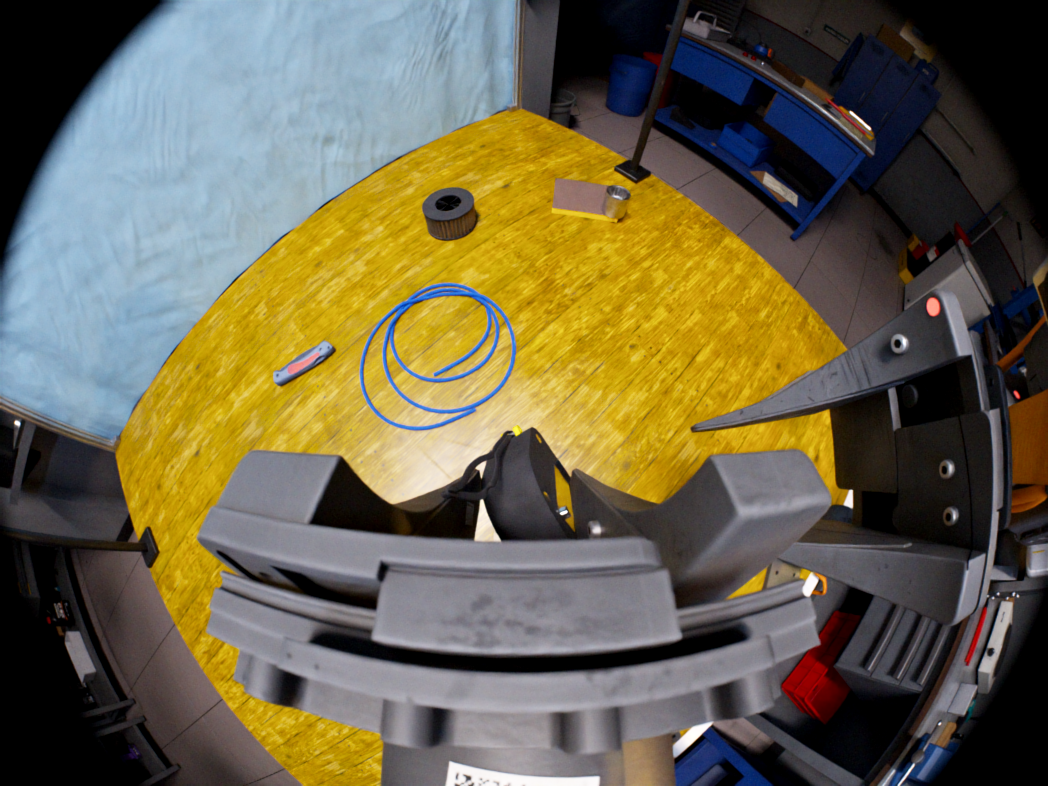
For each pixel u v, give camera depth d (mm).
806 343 511
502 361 468
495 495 142
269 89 276
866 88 1123
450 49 435
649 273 527
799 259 1598
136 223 236
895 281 1724
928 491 59
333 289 495
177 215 304
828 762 298
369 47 331
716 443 448
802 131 1073
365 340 470
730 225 1614
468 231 530
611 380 467
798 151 2168
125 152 139
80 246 149
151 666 697
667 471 434
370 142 522
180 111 177
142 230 255
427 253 519
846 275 1623
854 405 109
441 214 484
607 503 93
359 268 508
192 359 450
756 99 1267
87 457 592
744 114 2278
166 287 363
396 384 453
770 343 504
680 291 520
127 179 173
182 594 327
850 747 453
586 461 434
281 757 257
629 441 444
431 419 441
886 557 62
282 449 417
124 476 368
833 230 1771
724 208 1660
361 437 429
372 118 477
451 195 501
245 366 450
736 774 639
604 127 1850
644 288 516
